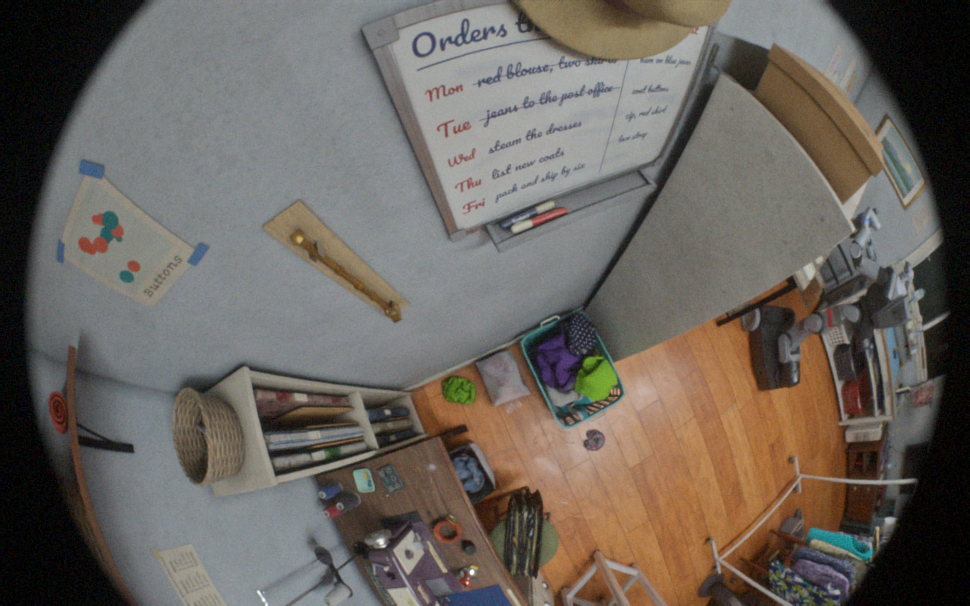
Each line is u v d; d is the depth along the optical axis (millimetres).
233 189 235
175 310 306
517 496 1264
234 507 515
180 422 426
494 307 1050
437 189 405
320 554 650
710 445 1439
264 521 596
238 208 261
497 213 531
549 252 814
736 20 164
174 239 218
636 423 1573
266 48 125
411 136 300
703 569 1115
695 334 1674
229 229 276
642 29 199
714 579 1027
